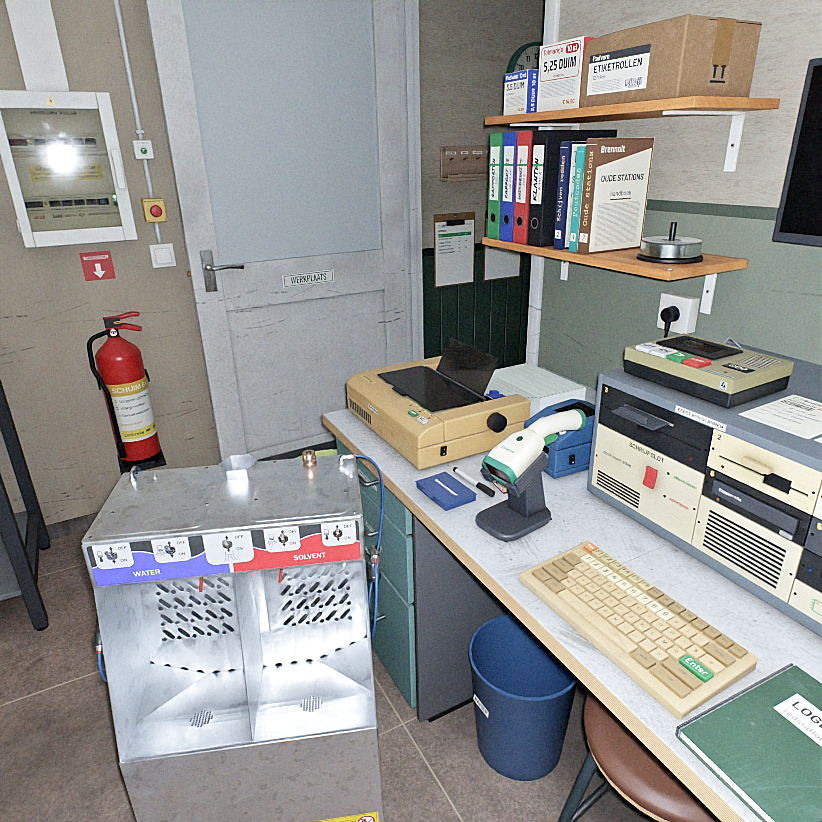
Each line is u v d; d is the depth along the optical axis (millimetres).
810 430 874
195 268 2201
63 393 2266
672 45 1079
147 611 1225
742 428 887
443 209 2756
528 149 1450
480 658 1525
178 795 1099
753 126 1207
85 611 2027
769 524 877
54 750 1552
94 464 2406
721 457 928
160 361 2392
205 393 2522
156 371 2398
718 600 926
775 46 1141
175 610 1232
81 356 2252
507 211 1568
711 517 963
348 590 1275
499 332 3150
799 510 833
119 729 1059
